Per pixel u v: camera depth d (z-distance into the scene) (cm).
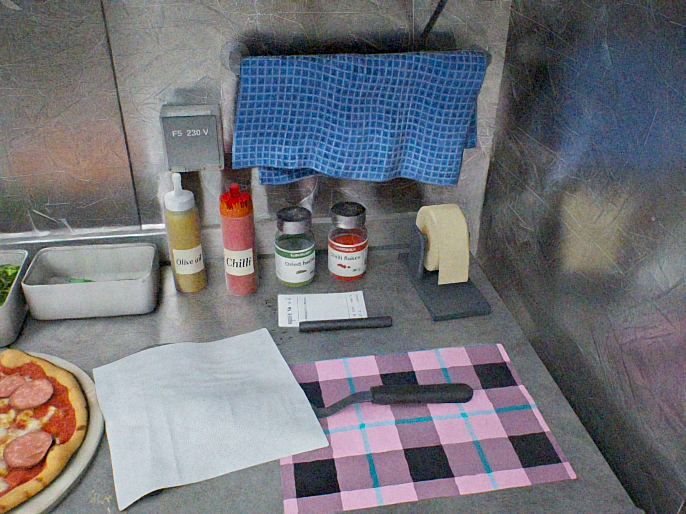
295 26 91.9
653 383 68.4
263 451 72.3
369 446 74.1
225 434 72.5
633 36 67.2
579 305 82.6
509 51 97.5
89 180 98.6
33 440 70.7
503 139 102.2
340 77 87.9
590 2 74.7
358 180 106.4
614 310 74.7
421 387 79.1
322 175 100.2
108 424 75.4
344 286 102.1
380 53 96.0
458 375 84.4
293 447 73.1
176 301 97.9
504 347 89.8
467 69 90.3
